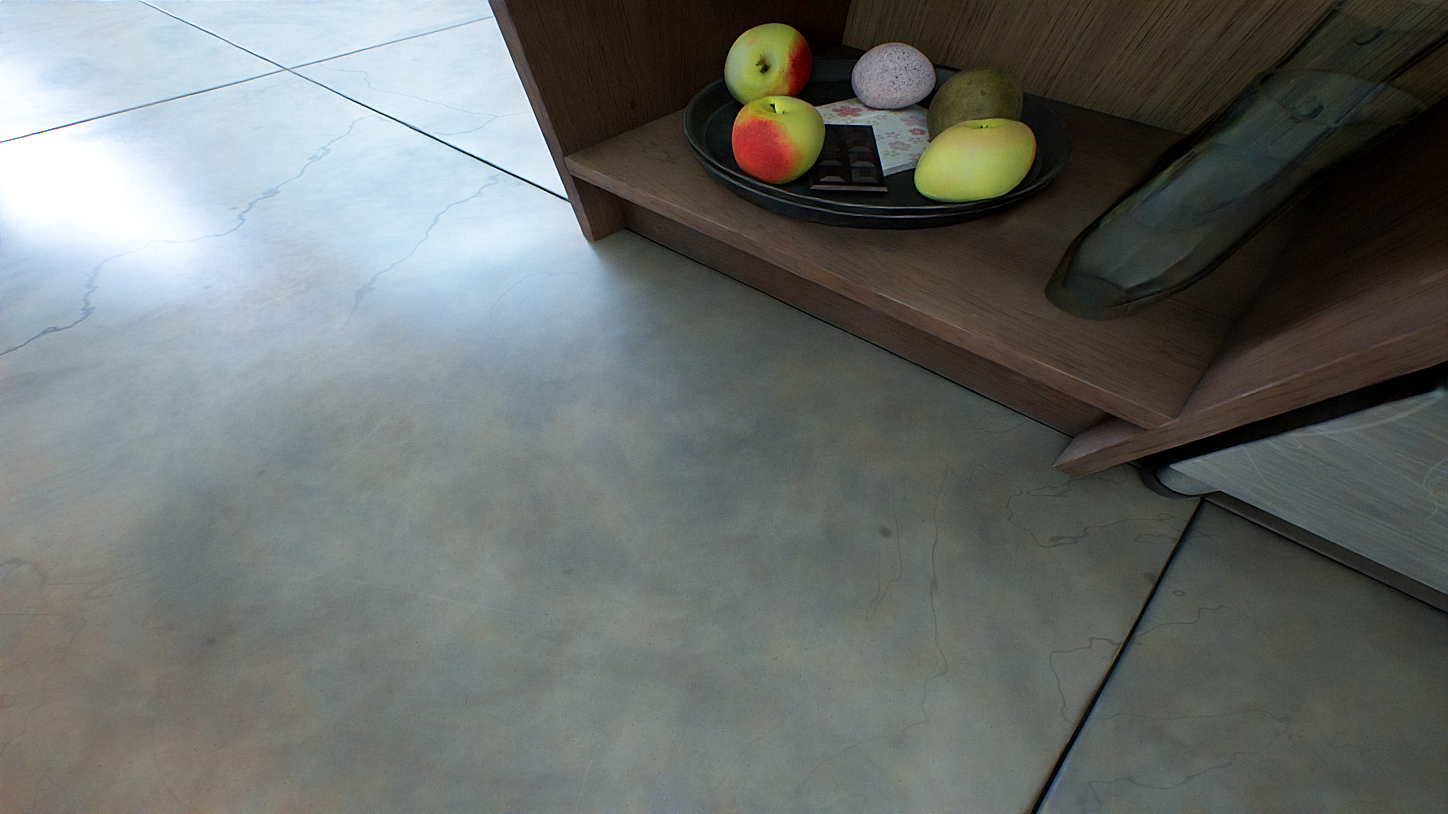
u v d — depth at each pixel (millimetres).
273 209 574
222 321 470
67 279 501
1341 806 270
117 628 314
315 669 302
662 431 404
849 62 498
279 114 706
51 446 390
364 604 324
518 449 393
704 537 353
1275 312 293
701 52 459
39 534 349
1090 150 456
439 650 309
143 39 854
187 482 373
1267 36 396
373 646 310
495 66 809
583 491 373
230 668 302
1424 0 342
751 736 285
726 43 472
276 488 371
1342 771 279
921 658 310
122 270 509
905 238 376
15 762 274
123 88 747
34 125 679
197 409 411
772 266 459
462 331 466
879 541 353
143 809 263
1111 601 331
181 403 414
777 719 290
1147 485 379
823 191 389
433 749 280
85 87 747
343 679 299
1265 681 305
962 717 292
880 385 435
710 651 311
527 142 670
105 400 416
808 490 376
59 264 514
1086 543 354
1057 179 426
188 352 447
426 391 425
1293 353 238
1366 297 228
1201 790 273
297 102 727
